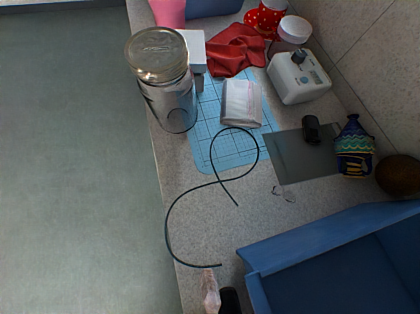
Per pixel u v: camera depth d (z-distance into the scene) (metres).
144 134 1.296
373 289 0.292
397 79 0.332
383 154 0.386
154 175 1.186
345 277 0.295
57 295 0.904
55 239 0.997
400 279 0.302
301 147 0.387
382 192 0.365
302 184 0.357
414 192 0.315
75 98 1.362
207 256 0.293
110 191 1.122
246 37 0.463
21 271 0.929
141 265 0.986
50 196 1.080
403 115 0.336
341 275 0.296
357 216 0.268
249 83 0.423
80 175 1.144
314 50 0.492
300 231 0.283
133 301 0.922
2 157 1.144
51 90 1.370
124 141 1.261
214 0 0.490
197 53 0.350
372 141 0.330
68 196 1.089
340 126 0.422
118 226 1.050
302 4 0.494
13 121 1.245
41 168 1.139
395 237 0.298
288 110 0.426
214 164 0.354
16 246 0.968
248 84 0.421
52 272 0.939
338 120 0.428
